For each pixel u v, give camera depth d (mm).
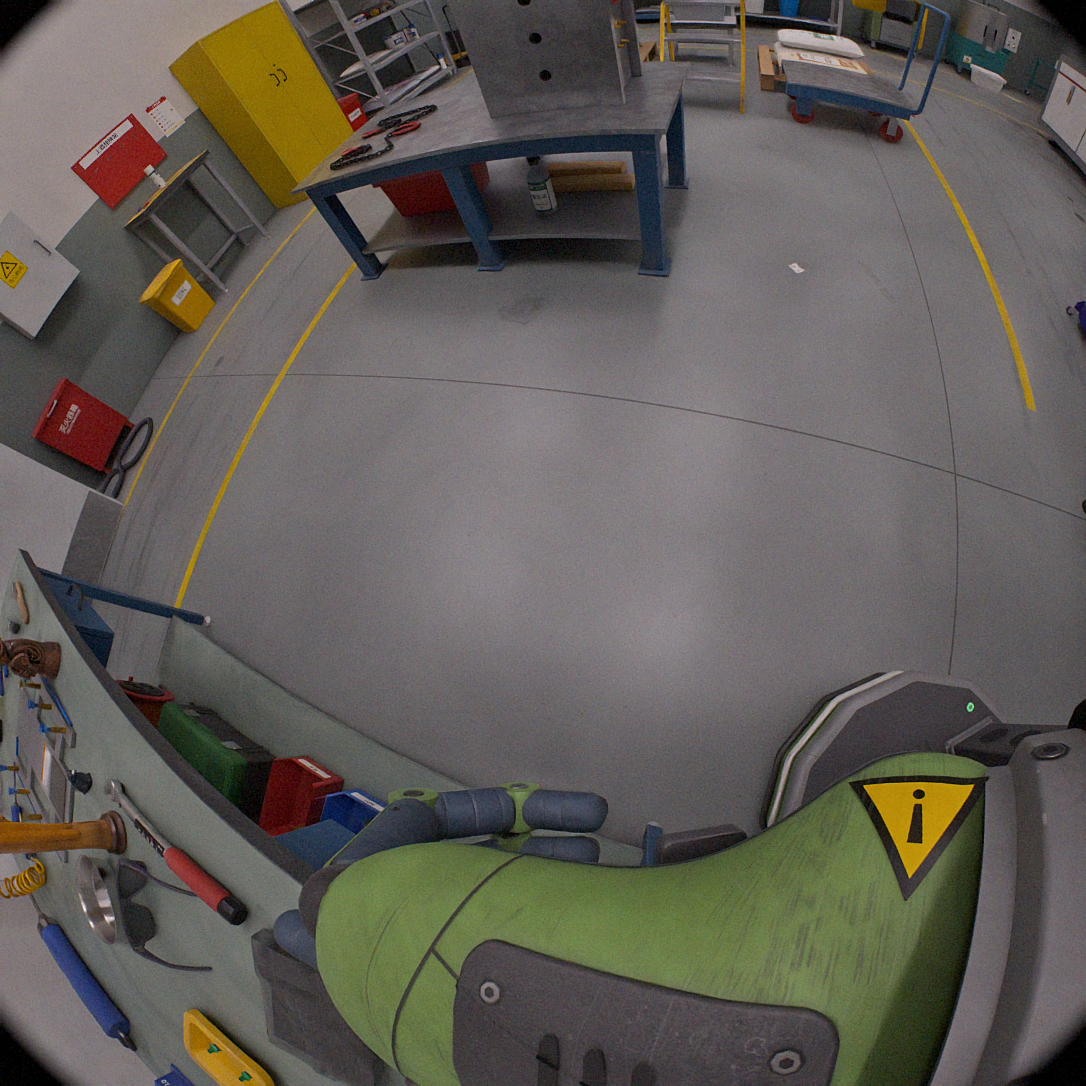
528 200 1623
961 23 1418
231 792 866
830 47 1707
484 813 123
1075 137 1021
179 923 326
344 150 1442
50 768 452
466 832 120
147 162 1669
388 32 2796
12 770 467
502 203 1658
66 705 493
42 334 1528
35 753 477
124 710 455
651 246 1408
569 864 51
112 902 314
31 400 1588
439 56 3091
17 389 1474
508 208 1631
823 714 802
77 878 335
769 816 803
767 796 835
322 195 1454
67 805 416
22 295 1245
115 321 1998
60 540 1566
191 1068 233
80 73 847
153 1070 225
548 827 125
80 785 405
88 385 1956
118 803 374
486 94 1087
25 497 1338
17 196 976
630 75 1122
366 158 1290
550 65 943
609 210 1480
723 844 54
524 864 51
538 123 1079
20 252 1120
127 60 1064
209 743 912
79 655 516
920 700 683
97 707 466
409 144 1249
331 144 2662
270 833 879
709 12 1882
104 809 405
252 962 297
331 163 1359
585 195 1552
